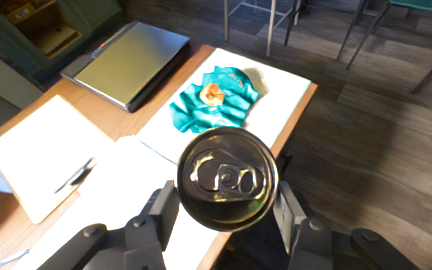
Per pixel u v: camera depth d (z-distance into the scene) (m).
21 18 1.589
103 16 1.959
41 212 0.460
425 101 1.310
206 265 0.375
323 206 1.088
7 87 0.875
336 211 1.069
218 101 0.503
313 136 1.289
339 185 1.129
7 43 1.523
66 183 0.478
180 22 2.060
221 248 0.386
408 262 0.074
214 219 0.125
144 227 0.091
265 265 0.994
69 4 1.723
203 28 1.964
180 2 2.244
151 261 0.068
